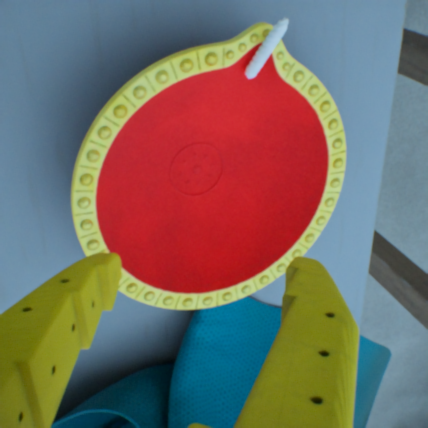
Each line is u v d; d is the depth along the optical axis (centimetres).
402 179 128.9
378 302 146.2
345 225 23.4
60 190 18.2
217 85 16.4
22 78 16.2
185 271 18.8
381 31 19.7
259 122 18.0
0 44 15.6
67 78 16.6
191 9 17.0
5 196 17.7
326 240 23.4
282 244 19.3
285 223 19.3
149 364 23.1
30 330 9.5
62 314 10.1
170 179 18.4
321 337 9.2
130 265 17.5
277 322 24.0
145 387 21.3
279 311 24.1
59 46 16.1
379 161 22.4
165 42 17.2
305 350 8.9
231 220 19.5
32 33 15.7
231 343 22.6
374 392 31.7
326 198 18.7
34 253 18.9
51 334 9.7
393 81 20.9
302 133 17.9
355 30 19.3
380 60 20.2
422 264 145.4
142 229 18.1
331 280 10.7
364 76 20.3
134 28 16.7
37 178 17.7
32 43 15.9
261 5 17.7
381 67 20.4
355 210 23.2
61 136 17.4
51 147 17.4
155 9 16.6
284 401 7.9
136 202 17.8
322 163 18.2
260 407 7.8
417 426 182.1
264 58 15.3
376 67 20.3
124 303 21.2
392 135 121.8
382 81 20.7
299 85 16.4
